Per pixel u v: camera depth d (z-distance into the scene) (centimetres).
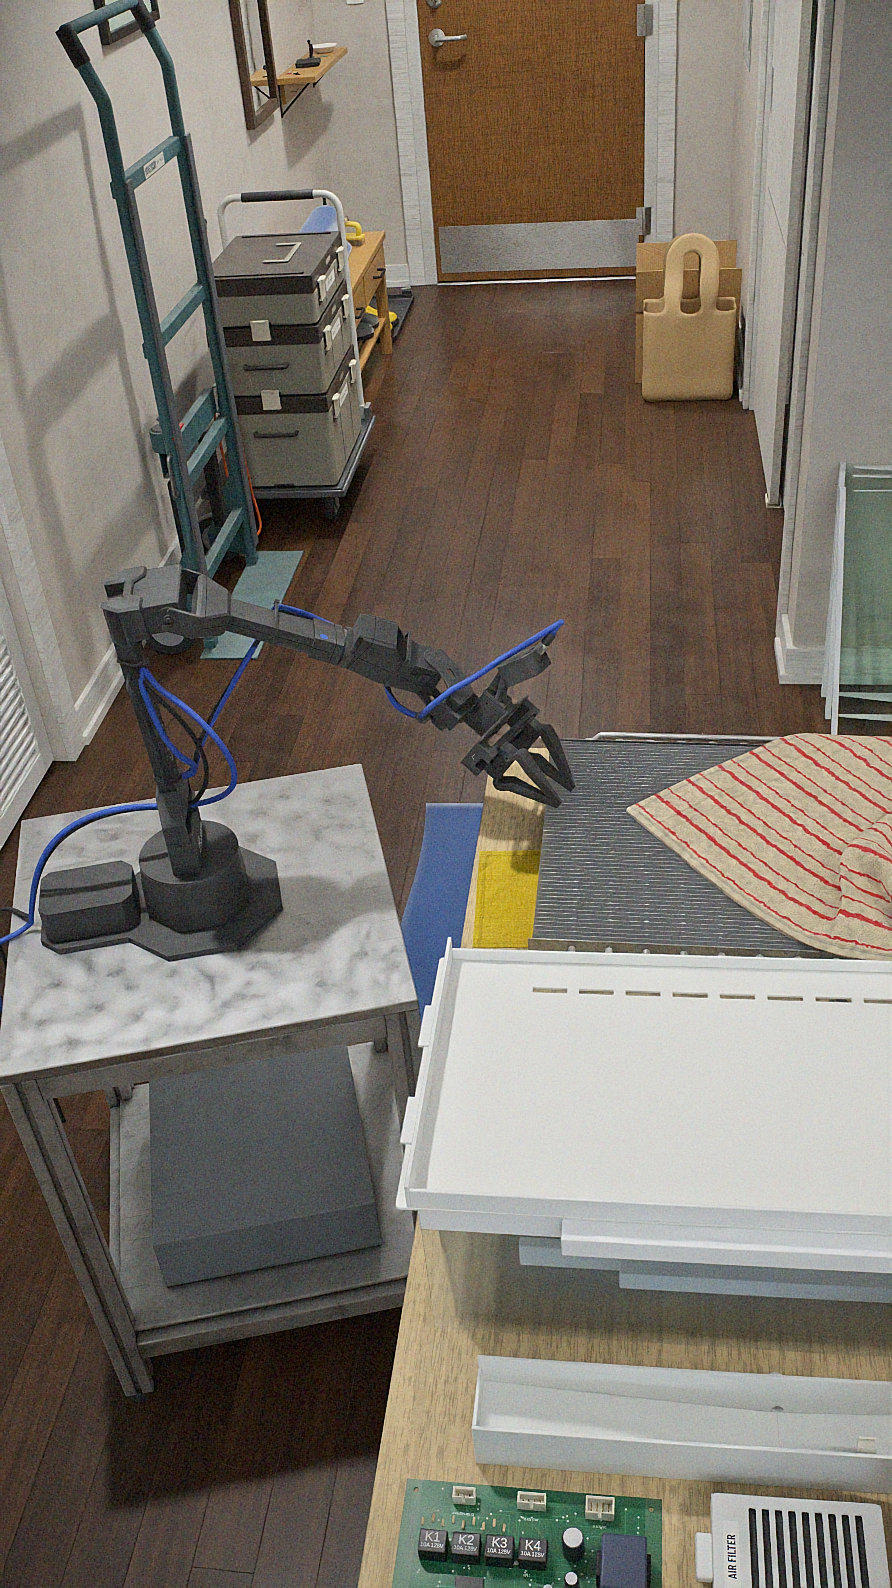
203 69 413.7
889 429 291.4
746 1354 108.1
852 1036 111.8
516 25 541.1
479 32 544.3
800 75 335.5
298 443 395.4
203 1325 187.2
